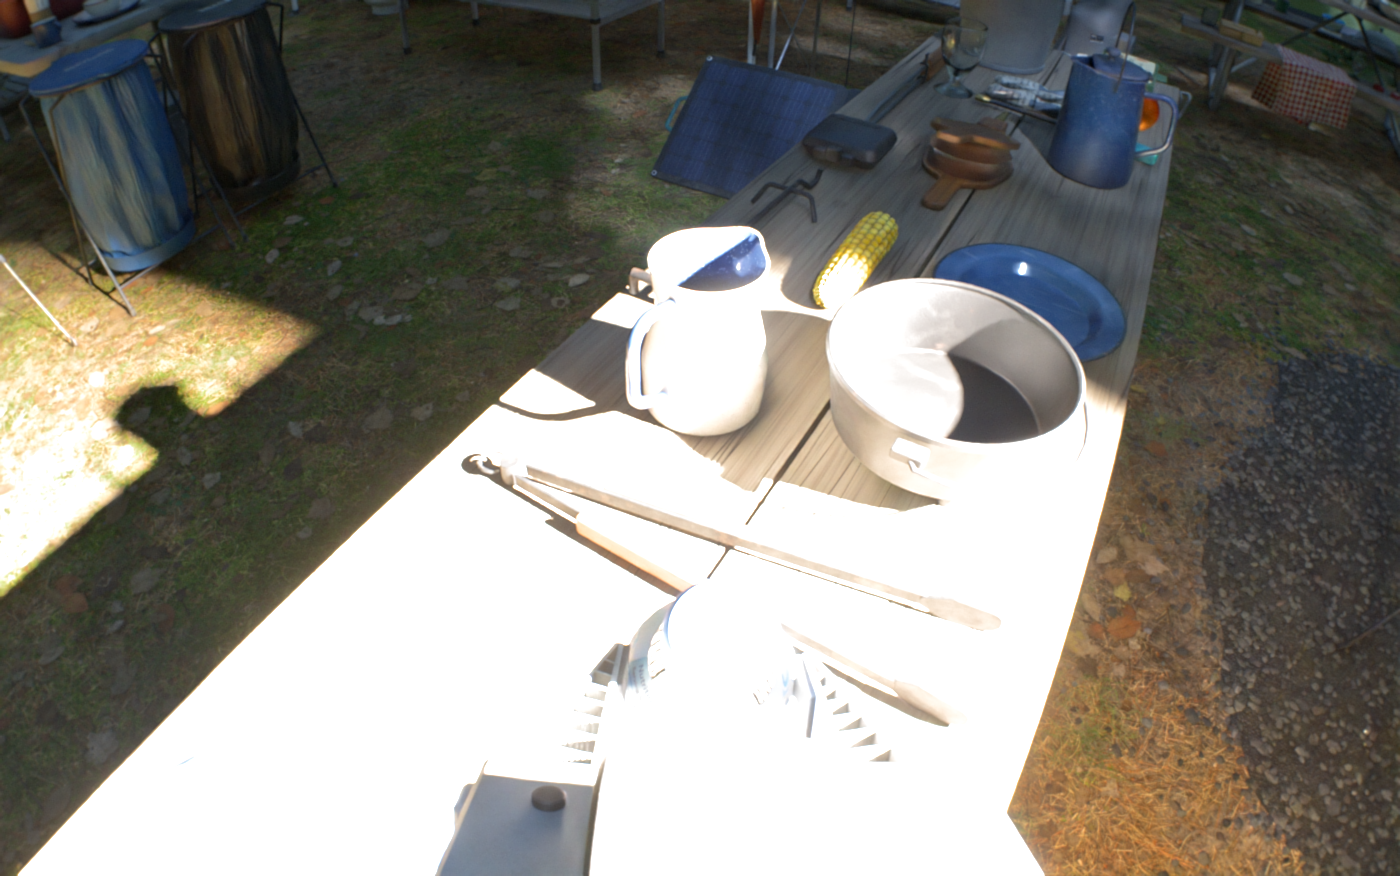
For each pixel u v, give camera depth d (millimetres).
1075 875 1165
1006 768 534
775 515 696
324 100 3294
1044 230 1063
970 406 743
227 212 2590
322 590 624
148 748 511
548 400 790
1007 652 603
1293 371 2126
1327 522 1711
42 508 1626
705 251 737
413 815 498
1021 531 688
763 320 889
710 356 701
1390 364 2189
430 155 2858
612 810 101
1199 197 2903
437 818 498
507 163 2810
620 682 237
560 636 606
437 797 509
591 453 742
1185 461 1849
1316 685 1392
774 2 2772
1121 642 1488
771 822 102
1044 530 689
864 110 1323
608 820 100
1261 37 3204
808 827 101
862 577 628
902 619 624
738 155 2648
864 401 633
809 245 1002
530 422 768
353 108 3214
